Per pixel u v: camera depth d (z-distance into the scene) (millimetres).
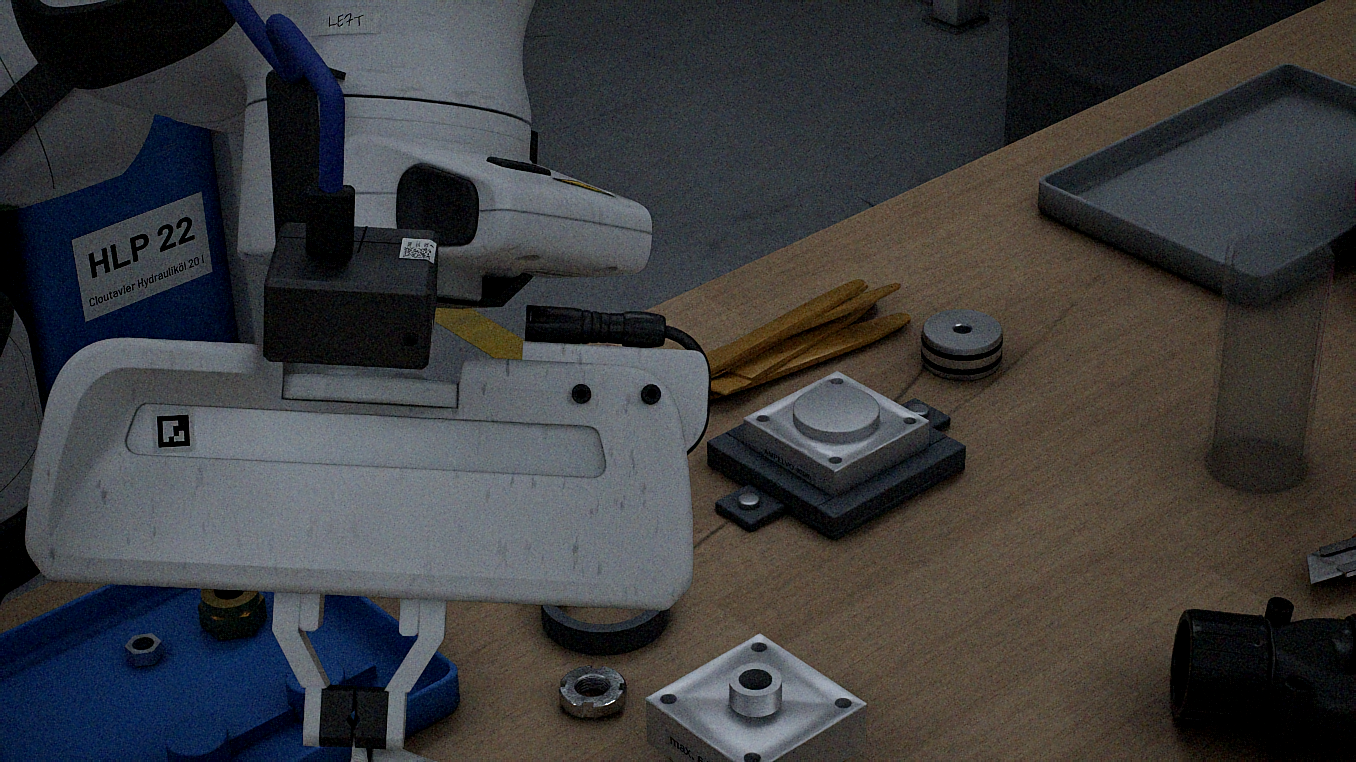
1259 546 1093
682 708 955
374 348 641
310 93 727
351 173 731
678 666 1031
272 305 635
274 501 755
